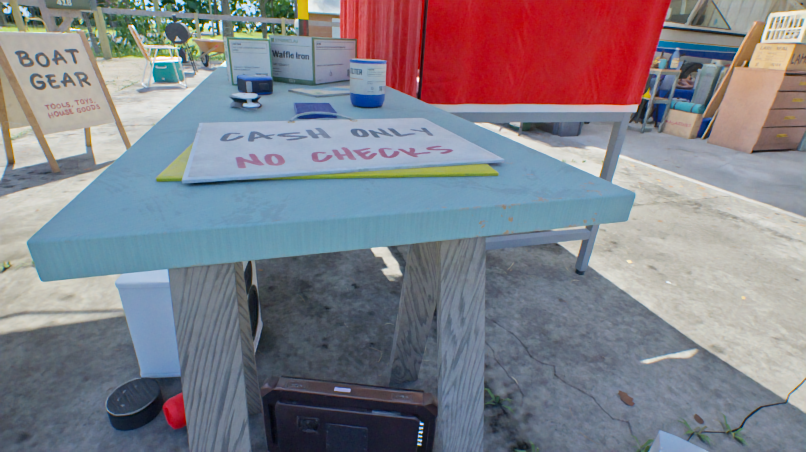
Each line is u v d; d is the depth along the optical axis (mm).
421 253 857
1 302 1424
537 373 1237
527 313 1511
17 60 2494
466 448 794
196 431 627
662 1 1327
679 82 5459
